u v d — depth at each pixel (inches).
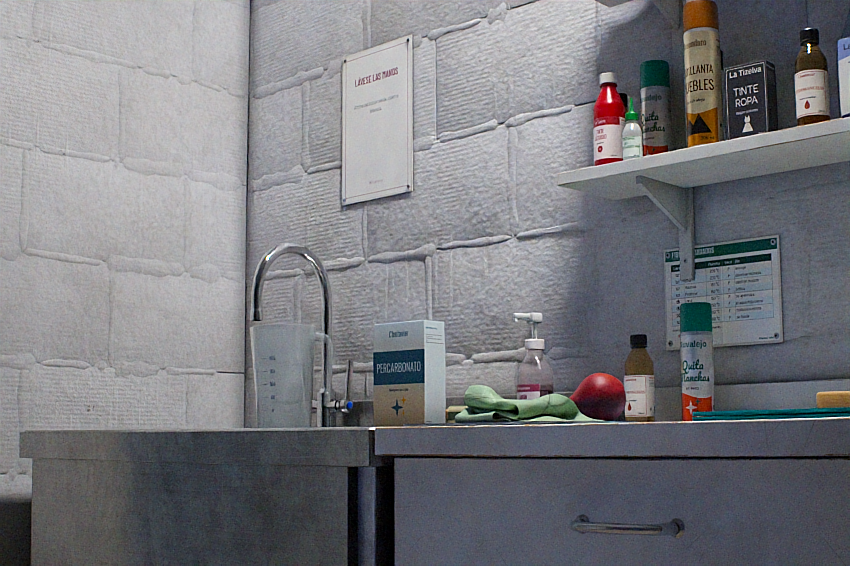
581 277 82.84
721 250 74.93
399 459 61.60
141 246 101.52
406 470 61.18
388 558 62.34
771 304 72.18
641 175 72.88
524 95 87.65
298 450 65.19
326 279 97.95
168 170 104.11
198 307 105.46
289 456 65.69
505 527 56.29
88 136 98.37
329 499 63.47
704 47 69.76
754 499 47.30
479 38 91.26
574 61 84.58
